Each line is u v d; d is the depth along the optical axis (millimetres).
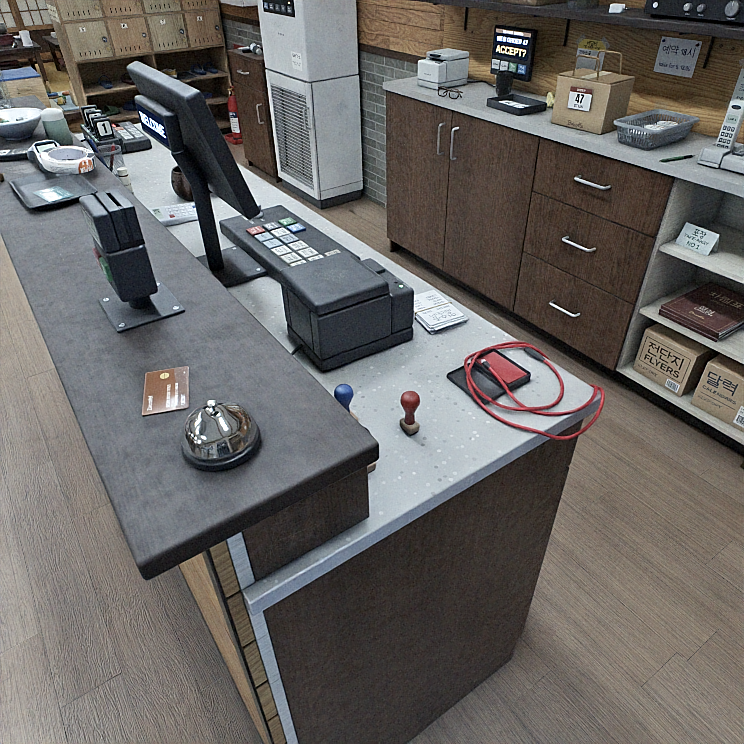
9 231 1097
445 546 908
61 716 1389
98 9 4266
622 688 1415
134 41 4497
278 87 3668
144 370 742
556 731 1343
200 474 598
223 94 5262
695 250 1890
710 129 1975
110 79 4845
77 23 4237
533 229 2329
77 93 4654
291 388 707
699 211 1970
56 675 1466
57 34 4441
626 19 1845
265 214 1426
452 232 2762
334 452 620
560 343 2549
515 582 1189
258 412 673
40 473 2016
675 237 1966
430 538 863
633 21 1829
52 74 6153
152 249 1023
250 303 1159
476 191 2521
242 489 581
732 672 1441
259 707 826
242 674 940
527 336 2623
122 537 1797
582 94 1995
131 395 702
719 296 2065
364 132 3727
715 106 1935
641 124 1988
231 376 728
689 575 1655
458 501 854
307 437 639
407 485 775
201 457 590
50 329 823
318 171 3676
